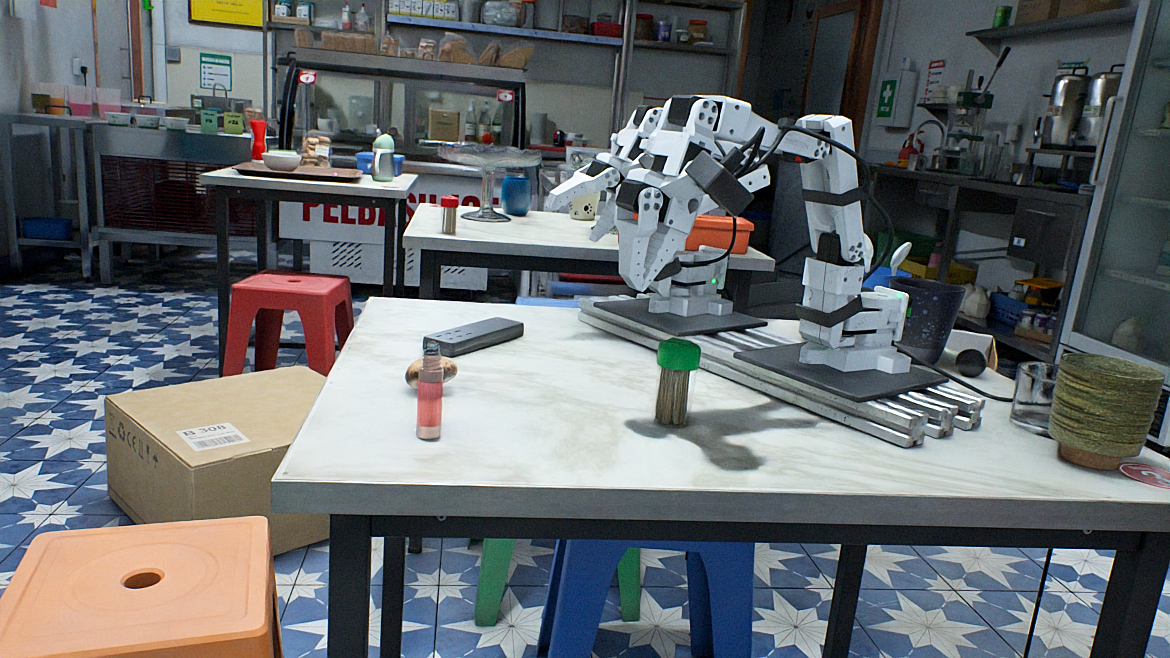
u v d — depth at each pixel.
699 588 1.617
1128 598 0.770
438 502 0.621
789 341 1.004
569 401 0.819
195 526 1.103
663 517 0.648
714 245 1.871
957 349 3.407
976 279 5.189
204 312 3.828
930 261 4.763
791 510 0.661
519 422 0.752
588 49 6.259
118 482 2.025
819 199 0.829
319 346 2.471
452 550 1.976
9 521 1.942
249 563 1.028
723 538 0.705
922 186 4.665
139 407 1.982
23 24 4.213
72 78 4.743
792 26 8.422
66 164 4.720
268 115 6.084
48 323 3.460
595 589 1.274
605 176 0.977
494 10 5.886
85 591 0.948
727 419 0.808
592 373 0.915
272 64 5.975
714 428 0.781
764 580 1.967
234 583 0.985
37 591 0.942
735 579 1.278
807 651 1.713
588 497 0.636
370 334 0.989
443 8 5.786
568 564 1.273
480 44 6.155
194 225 4.394
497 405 0.790
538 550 2.010
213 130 4.152
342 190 2.576
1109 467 0.761
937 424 0.806
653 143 0.736
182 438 1.830
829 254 0.846
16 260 4.107
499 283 5.035
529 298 2.610
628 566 1.736
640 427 0.766
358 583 0.667
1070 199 3.515
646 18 6.192
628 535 0.693
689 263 1.059
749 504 0.655
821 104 7.228
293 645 1.592
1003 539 0.740
